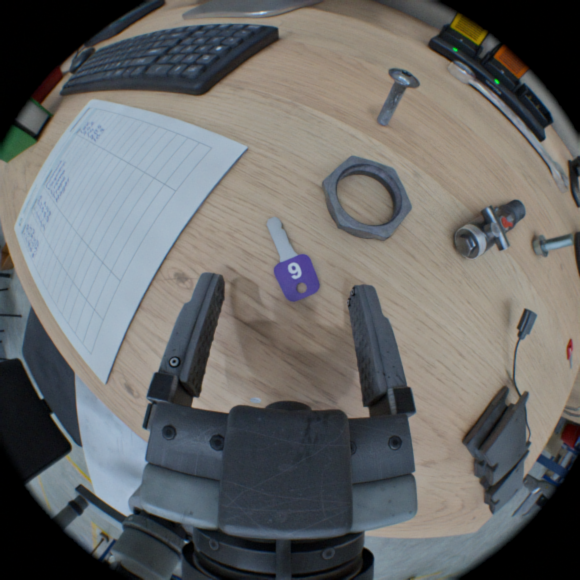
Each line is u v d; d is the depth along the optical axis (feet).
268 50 0.470
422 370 0.444
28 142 0.419
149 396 0.201
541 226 0.456
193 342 0.263
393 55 0.472
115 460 0.808
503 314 0.448
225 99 0.462
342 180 0.455
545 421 0.436
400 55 0.473
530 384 0.441
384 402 0.239
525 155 0.464
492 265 0.451
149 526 0.510
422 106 0.464
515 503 2.690
